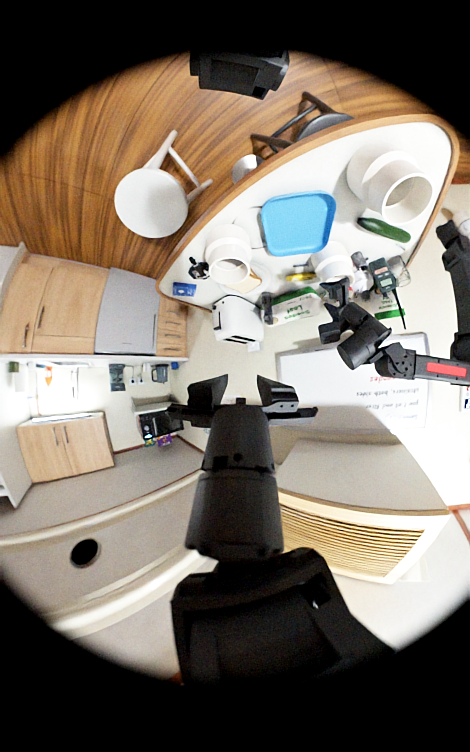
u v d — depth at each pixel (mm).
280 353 731
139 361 1061
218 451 78
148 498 554
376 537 119
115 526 297
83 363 824
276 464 741
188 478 827
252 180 116
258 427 99
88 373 921
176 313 1276
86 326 632
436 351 250
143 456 1087
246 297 589
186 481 796
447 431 190
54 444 435
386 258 239
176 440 1570
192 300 559
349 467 345
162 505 547
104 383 1057
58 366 630
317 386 610
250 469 68
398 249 187
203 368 1207
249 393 888
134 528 333
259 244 289
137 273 942
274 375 775
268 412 141
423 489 117
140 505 489
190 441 1448
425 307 264
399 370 151
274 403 129
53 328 427
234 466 67
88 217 270
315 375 616
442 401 226
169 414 133
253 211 188
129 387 1288
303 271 398
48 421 466
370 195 72
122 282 809
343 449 465
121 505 444
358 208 131
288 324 712
